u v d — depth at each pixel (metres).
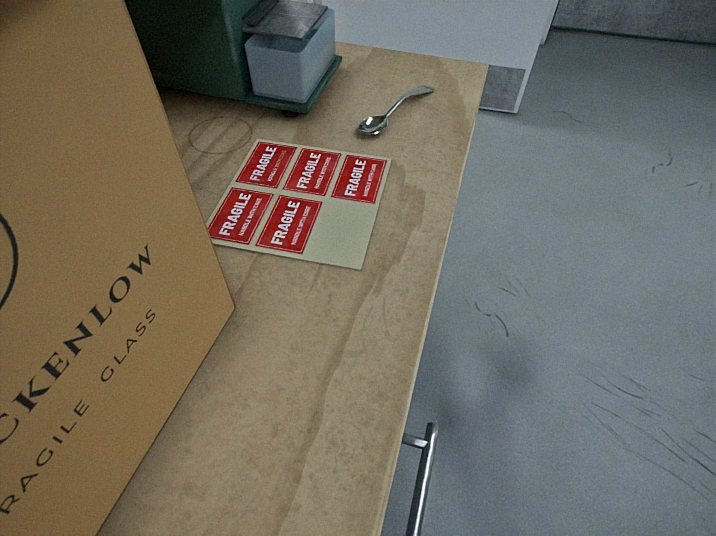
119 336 0.261
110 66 0.208
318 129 0.568
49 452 0.233
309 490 0.309
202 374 0.361
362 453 0.324
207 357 0.370
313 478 0.314
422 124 0.576
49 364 0.218
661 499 1.139
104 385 0.259
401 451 1.200
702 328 1.447
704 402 1.296
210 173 0.513
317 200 0.484
